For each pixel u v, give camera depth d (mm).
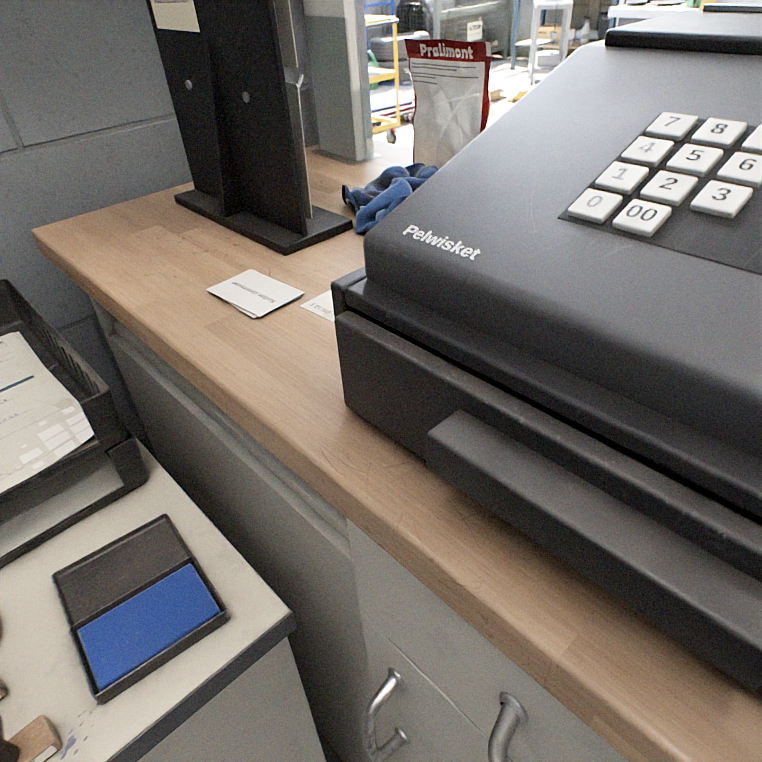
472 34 6337
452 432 282
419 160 801
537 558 306
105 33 743
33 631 483
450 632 379
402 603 419
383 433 390
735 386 215
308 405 419
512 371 274
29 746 396
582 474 252
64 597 504
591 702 258
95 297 629
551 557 306
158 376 756
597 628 273
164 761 489
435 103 736
